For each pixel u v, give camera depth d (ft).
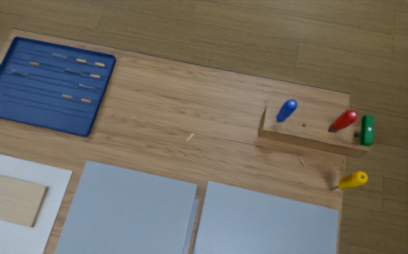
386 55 6.114
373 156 5.433
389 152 5.456
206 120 2.882
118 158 2.765
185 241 2.480
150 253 2.403
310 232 2.448
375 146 5.494
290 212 2.500
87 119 2.881
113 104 2.942
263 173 2.712
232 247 2.415
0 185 2.628
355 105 5.760
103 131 2.851
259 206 2.517
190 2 6.575
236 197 2.541
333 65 6.045
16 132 2.853
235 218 2.486
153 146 2.800
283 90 2.981
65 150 2.793
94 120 2.864
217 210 2.508
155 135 2.835
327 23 6.375
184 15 6.464
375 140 5.531
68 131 2.785
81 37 6.295
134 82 3.019
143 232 2.455
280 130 2.603
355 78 5.948
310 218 2.484
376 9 6.487
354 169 5.359
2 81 3.020
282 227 2.462
